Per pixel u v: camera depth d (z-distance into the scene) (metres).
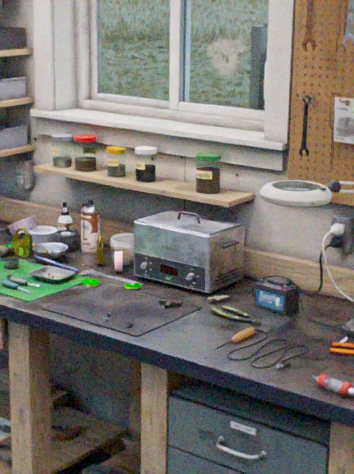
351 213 2.997
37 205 3.762
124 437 3.585
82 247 3.468
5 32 3.562
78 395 3.880
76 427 3.579
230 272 3.098
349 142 2.895
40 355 3.028
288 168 3.099
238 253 3.117
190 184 3.310
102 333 2.720
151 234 3.108
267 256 3.162
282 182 2.586
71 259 3.393
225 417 2.572
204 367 2.516
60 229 3.551
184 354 2.582
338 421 2.304
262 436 2.511
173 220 3.144
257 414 2.551
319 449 2.413
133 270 3.282
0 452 3.424
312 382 2.420
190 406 2.637
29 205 3.774
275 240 3.182
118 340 2.680
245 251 3.210
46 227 3.612
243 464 2.567
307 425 2.494
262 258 3.175
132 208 3.521
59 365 3.912
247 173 3.196
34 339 2.994
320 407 2.327
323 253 2.910
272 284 2.919
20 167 3.754
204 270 3.007
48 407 3.097
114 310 2.893
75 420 3.672
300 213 3.105
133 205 3.515
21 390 3.039
